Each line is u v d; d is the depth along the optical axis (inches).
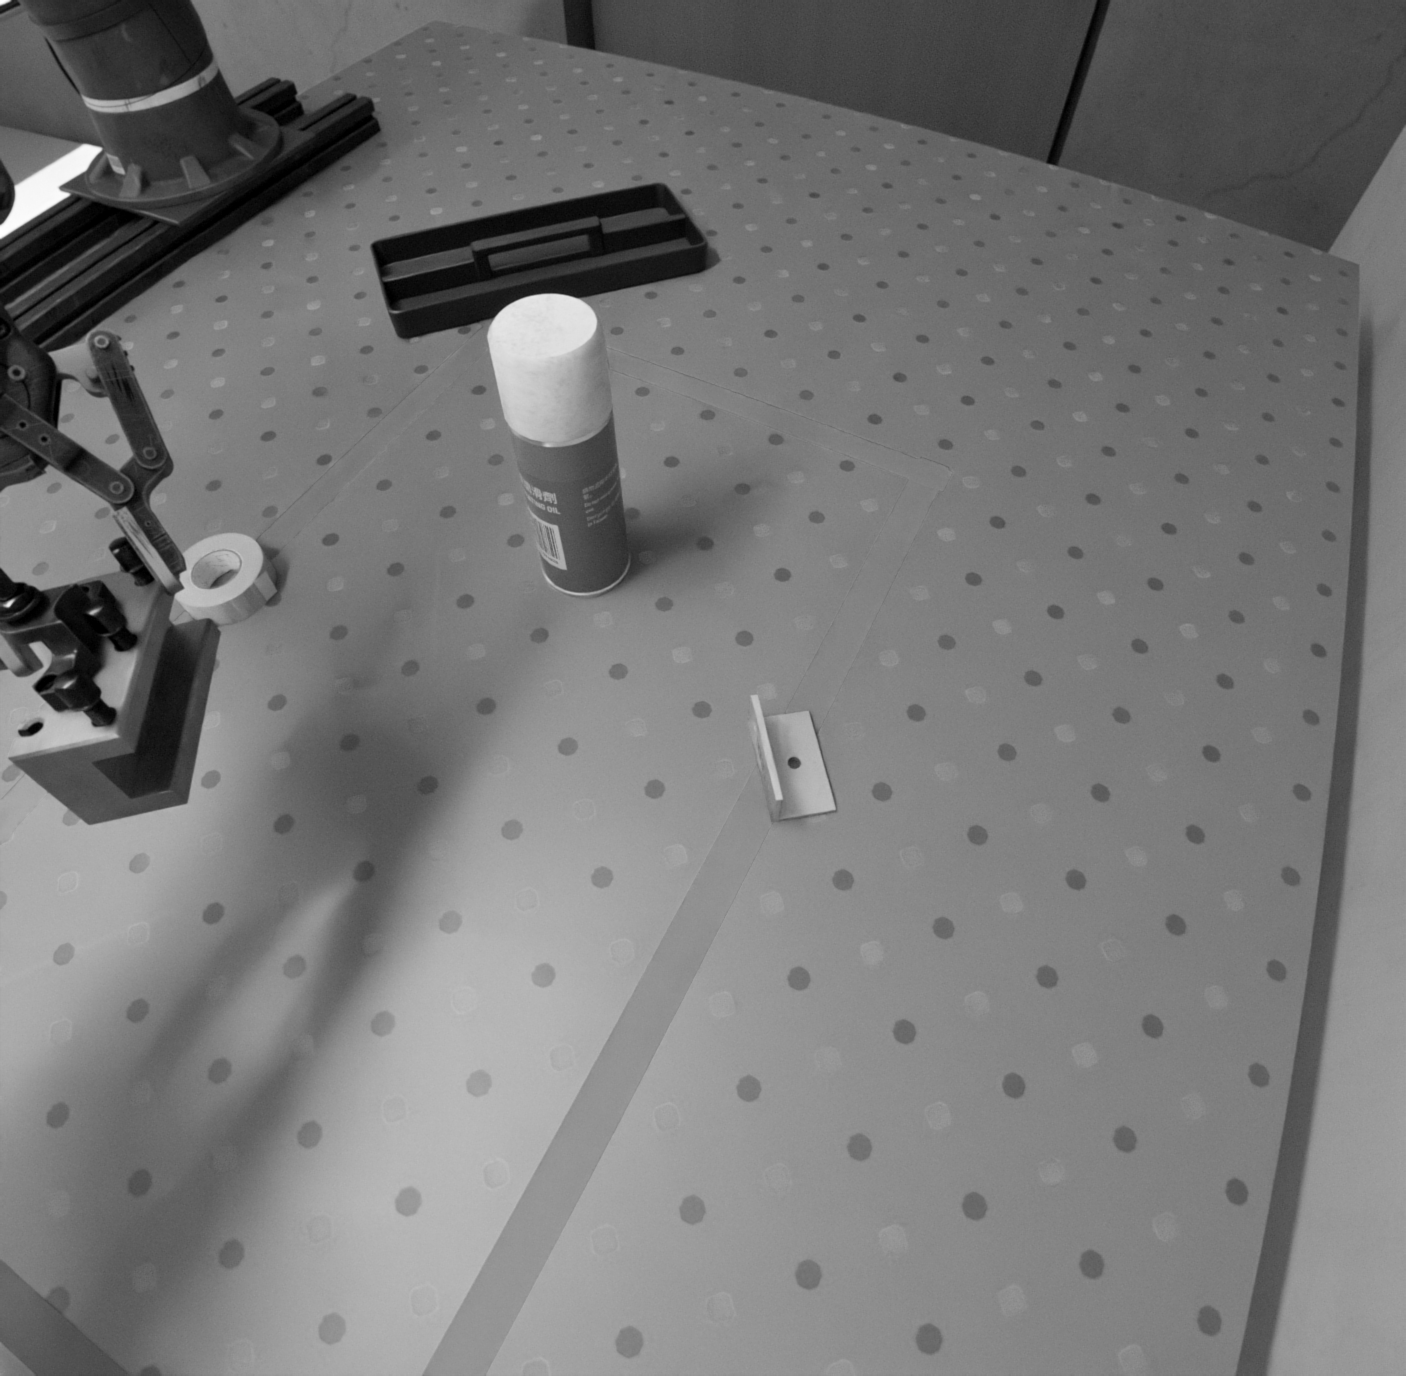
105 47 26.72
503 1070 16.65
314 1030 16.94
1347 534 25.01
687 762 20.42
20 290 30.43
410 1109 16.21
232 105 31.34
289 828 19.28
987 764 20.54
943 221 33.79
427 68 41.26
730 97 39.60
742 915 18.46
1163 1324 14.36
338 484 25.12
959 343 29.36
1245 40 42.72
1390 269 37.22
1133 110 48.32
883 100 57.13
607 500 20.36
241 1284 14.45
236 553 22.49
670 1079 16.64
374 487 25.08
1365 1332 14.71
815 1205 15.47
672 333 29.26
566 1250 14.99
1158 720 21.29
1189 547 24.49
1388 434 31.26
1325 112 43.44
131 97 28.21
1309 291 32.26
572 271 29.22
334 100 35.92
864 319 29.95
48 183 82.47
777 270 31.49
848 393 27.73
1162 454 26.62
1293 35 41.42
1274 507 25.51
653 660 21.96
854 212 33.94
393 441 26.15
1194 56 44.55
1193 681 21.95
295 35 71.39
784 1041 17.07
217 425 26.51
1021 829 19.64
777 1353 14.18
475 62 41.64
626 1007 17.37
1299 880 19.02
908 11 51.80
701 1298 14.62
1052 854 19.32
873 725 21.06
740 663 21.96
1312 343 30.31
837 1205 15.48
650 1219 15.30
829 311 30.16
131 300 30.27
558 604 22.86
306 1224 15.05
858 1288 14.74
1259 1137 16.08
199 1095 16.17
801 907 18.58
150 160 30.09
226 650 21.87
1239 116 45.79
